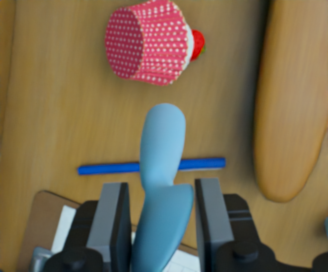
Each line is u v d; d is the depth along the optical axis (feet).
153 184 0.517
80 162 1.573
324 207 1.471
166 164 0.563
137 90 1.460
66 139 1.555
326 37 1.148
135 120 1.492
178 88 1.435
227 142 1.461
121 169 1.521
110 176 1.569
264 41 1.228
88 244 0.356
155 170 0.543
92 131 1.530
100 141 1.536
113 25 1.256
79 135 1.543
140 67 1.193
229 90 1.410
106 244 0.355
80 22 1.426
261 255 0.327
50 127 1.552
